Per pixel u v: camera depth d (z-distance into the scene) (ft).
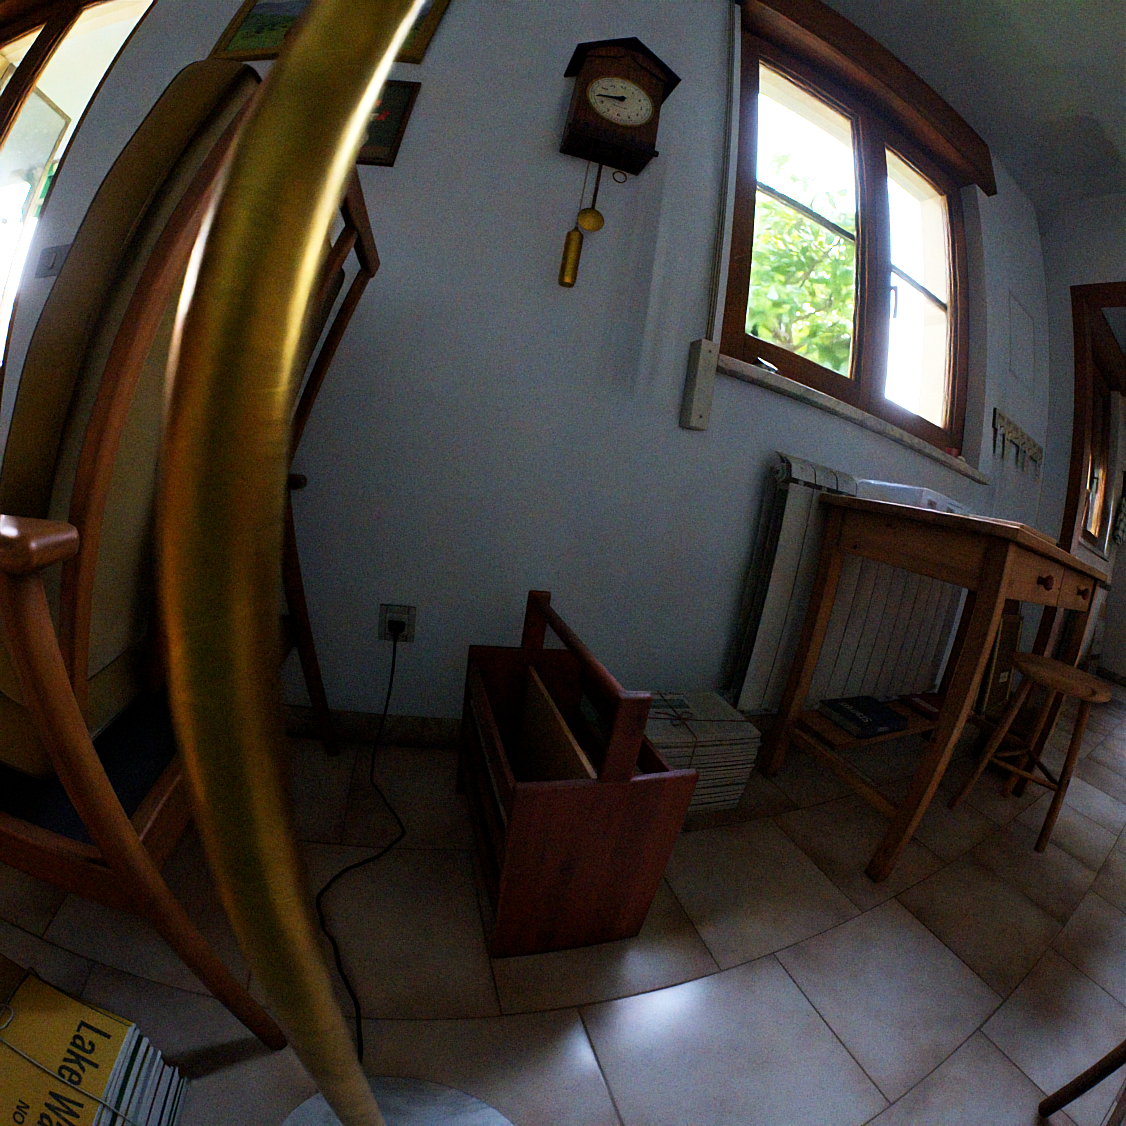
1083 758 3.643
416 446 2.951
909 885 2.209
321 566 2.946
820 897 2.209
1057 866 1.995
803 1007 1.455
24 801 0.735
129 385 0.769
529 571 3.331
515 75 2.423
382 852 2.179
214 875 0.222
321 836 2.240
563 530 3.331
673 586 3.657
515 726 2.925
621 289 3.050
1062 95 1.798
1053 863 2.044
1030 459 4.985
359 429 2.829
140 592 1.286
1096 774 3.204
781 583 3.453
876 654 3.998
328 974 0.293
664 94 2.562
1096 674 7.947
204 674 0.192
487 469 3.104
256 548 0.204
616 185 2.848
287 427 0.212
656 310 3.147
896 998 1.383
